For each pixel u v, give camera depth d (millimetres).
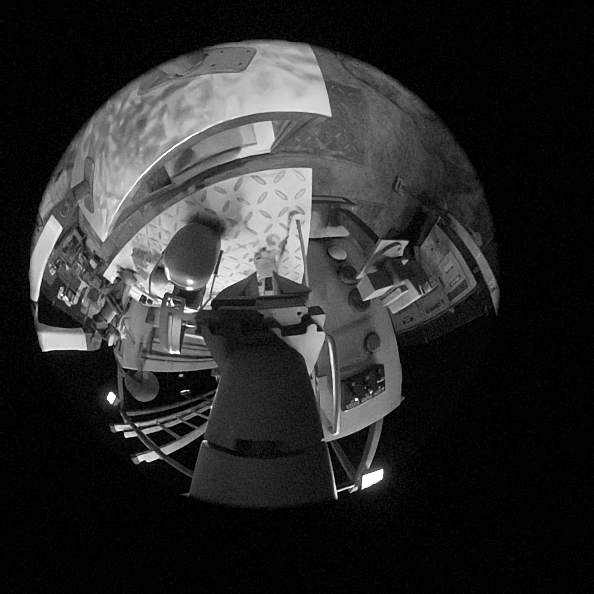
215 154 364
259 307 58
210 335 55
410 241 971
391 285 157
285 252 241
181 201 129
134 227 756
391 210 694
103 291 556
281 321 58
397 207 625
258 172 113
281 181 124
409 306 729
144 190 492
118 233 693
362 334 262
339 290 379
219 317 58
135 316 494
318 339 55
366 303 304
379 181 494
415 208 475
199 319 59
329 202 385
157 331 682
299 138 394
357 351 235
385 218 812
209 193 130
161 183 524
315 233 520
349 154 404
